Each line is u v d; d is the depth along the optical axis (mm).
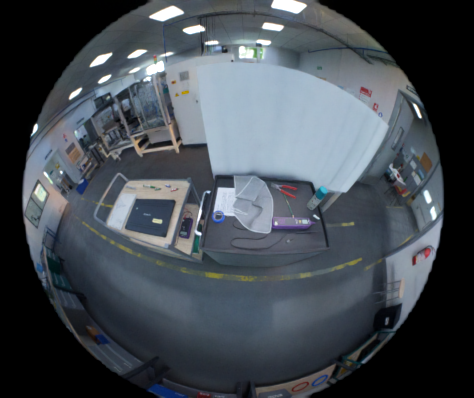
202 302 976
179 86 1445
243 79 377
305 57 2373
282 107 470
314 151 639
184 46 2278
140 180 858
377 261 885
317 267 1127
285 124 542
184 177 2034
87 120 1917
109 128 1844
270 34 1441
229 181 714
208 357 509
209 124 588
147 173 2168
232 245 499
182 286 1070
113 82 2234
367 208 1534
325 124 478
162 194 764
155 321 736
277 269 1181
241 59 3560
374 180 1776
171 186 804
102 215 1558
